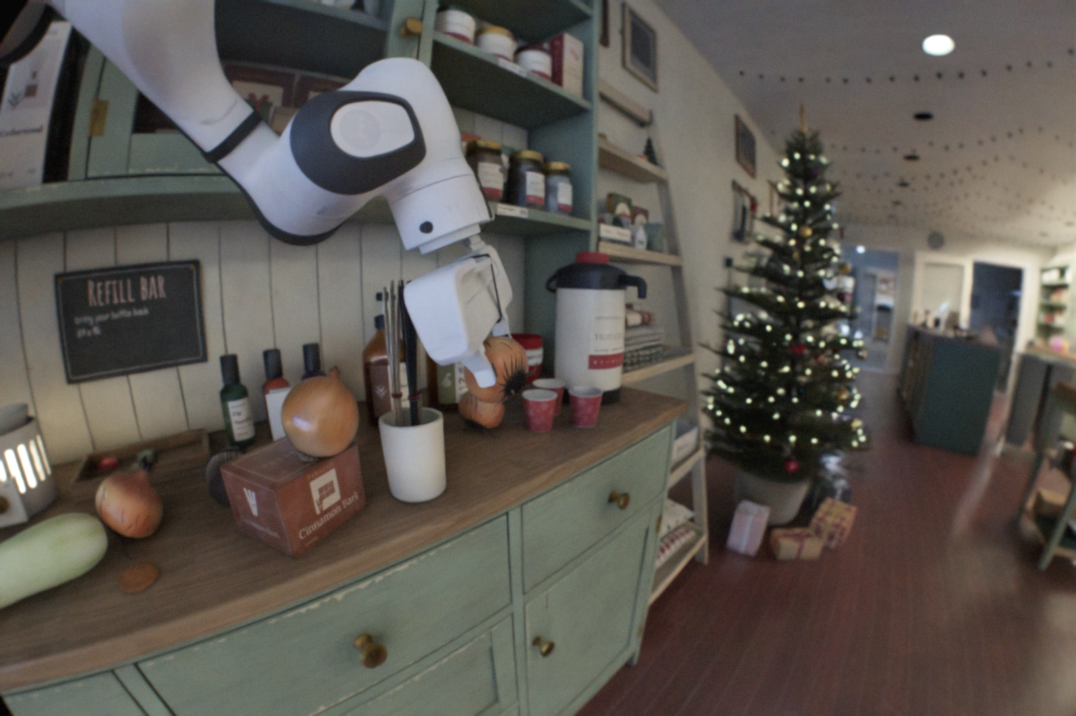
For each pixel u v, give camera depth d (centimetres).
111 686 14.0
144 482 26.6
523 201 74.3
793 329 152.9
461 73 62.1
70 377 33.1
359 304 71.5
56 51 13.8
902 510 166.4
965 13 73.1
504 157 81.6
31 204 17.2
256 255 55.0
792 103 206.0
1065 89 72.1
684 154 167.5
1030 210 235.3
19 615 10.4
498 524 47.0
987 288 594.2
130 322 40.2
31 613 11.4
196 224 46.1
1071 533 88.9
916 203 349.2
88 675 12.7
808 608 114.7
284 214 28.0
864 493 189.2
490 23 77.2
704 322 211.5
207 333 50.8
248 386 57.5
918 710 62.7
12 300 24.2
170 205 34.1
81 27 8.9
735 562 145.8
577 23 77.7
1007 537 121.5
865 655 88.5
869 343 917.3
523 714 59.7
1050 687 43.7
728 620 115.2
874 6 95.8
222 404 46.9
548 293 98.6
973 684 61.8
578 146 85.0
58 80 15.8
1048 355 260.9
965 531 136.4
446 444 56.8
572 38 74.2
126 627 15.9
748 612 117.7
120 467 35.6
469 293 34.7
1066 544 85.4
